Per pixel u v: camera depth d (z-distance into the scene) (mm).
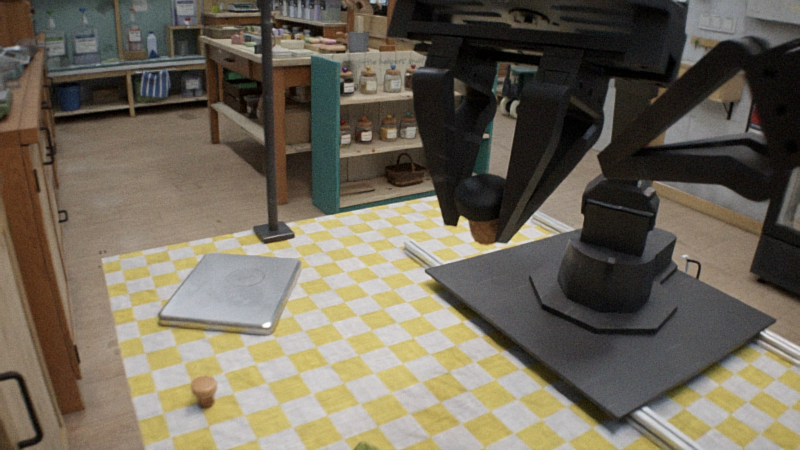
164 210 2940
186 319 731
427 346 729
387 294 845
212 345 706
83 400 1582
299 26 4067
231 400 615
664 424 573
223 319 735
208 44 3825
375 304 818
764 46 187
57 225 2082
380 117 3130
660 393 613
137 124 4613
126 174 3444
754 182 173
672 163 200
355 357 701
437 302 831
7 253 1073
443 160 281
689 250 2763
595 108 257
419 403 628
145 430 560
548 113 235
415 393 644
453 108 279
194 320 730
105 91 4918
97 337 1878
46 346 1424
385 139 2984
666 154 205
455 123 305
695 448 541
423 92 278
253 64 3060
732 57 166
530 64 280
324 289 850
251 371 664
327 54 2823
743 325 745
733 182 178
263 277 843
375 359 699
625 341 706
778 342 717
